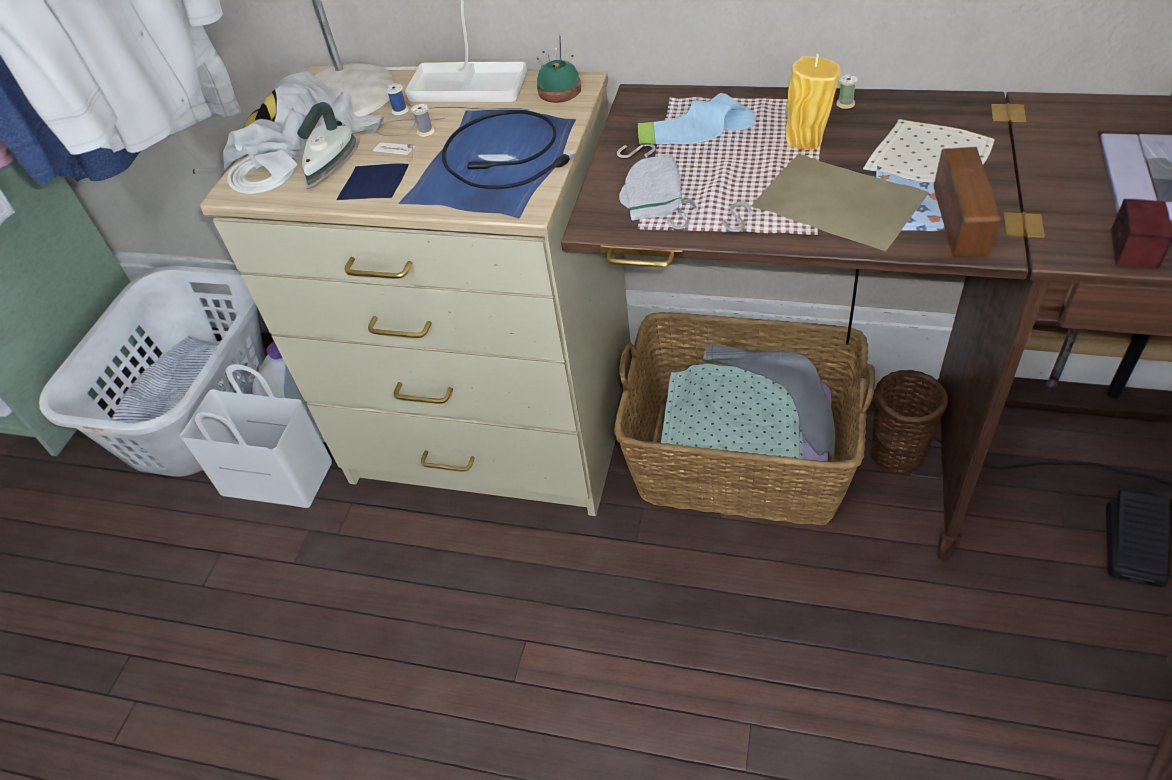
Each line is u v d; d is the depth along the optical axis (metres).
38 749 1.691
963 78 1.499
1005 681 1.591
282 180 1.464
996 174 1.328
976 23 1.429
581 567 1.832
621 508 1.916
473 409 1.702
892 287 1.855
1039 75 1.468
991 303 1.481
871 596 1.725
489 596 1.809
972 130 1.406
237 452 1.888
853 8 1.453
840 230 1.280
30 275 2.056
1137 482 1.831
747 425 1.838
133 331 2.193
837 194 1.335
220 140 1.961
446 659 1.728
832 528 1.832
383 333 1.535
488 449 1.790
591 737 1.600
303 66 1.770
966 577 1.730
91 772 1.651
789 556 1.799
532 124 1.506
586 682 1.669
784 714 1.593
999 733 1.534
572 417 1.653
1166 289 1.170
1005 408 1.988
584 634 1.733
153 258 2.287
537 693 1.664
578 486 1.817
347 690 1.707
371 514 1.973
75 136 1.326
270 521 1.989
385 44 1.693
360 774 1.599
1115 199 1.273
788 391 1.880
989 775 1.491
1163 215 1.157
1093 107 1.413
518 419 1.694
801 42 1.514
